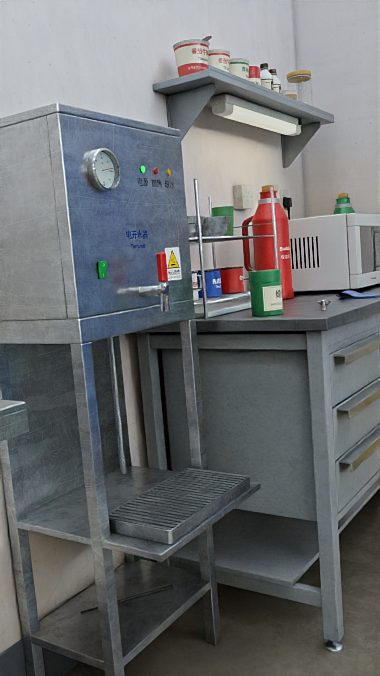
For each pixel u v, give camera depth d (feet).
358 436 5.765
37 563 5.079
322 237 7.302
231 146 7.685
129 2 6.058
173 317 4.994
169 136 4.951
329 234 7.252
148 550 4.092
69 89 5.386
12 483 4.705
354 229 7.089
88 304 4.183
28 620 4.833
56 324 4.219
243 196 7.679
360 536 7.390
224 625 5.822
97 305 4.256
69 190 4.037
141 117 6.212
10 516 4.766
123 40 5.983
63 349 5.229
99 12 5.702
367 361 5.979
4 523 4.804
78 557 5.471
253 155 8.157
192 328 5.220
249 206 7.806
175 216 5.019
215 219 6.105
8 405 3.011
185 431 5.977
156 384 5.985
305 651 5.343
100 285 4.281
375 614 5.797
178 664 5.310
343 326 5.425
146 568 5.779
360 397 5.619
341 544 7.230
